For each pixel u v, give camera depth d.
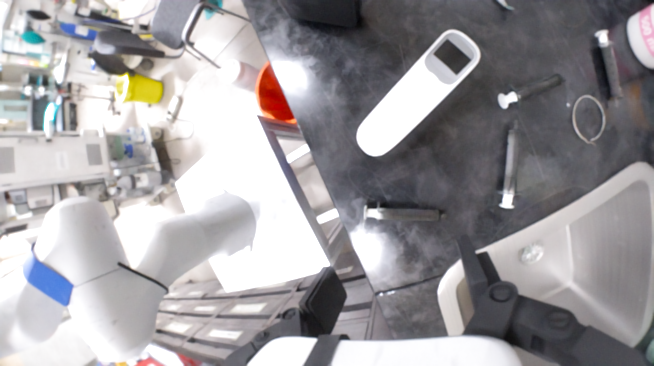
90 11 1.036
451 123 0.177
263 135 0.449
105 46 0.585
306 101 0.228
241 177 0.482
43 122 2.390
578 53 0.112
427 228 0.195
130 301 0.191
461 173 0.178
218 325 0.697
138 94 1.393
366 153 0.210
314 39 0.217
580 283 0.209
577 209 0.127
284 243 0.458
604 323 0.128
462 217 0.181
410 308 0.206
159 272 0.247
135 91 1.352
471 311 0.321
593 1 0.089
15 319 0.083
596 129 0.114
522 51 0.139
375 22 0.191
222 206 0.436
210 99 1.392
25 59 2.735
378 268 0.217
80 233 0.172
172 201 1.687
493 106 0.160
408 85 0.158
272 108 0.859
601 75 0.103
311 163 1.158
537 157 0.146
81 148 0.876
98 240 0.190
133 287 0.205
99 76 1.398
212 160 0.514
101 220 0.209
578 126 0.124
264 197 0.464
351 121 0.212
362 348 0.056
